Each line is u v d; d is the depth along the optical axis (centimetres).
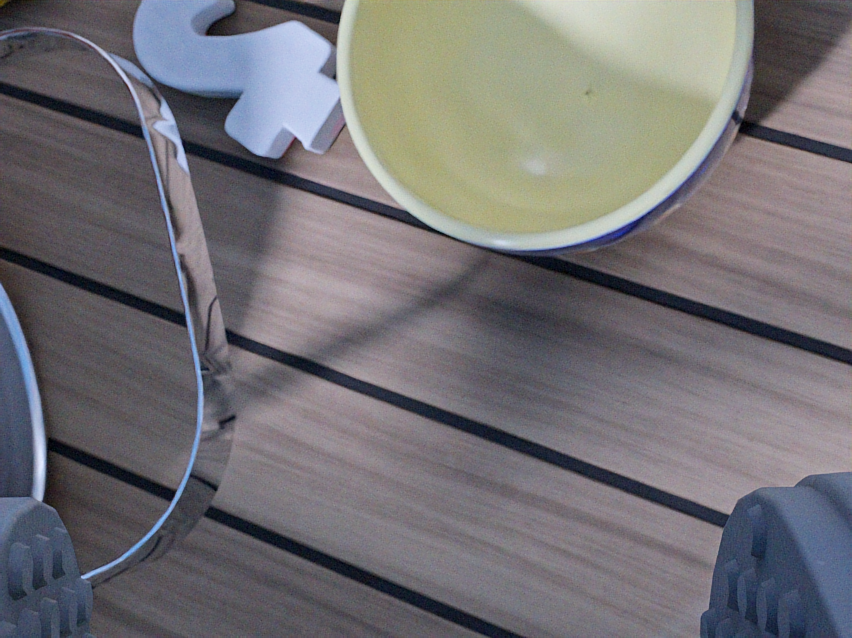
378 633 44.0
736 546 9.1
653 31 42.2
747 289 41.6
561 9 43.3
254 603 45.5
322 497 45.2
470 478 43.6
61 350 49.0
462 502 43.6
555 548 42.5
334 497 45.0
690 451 41.5
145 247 48.4
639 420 42.1
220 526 46.2
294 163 47.0
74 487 48.2
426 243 45.0
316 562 45.1
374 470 44.7
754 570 8.7
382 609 44.0
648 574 41.5
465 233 37.8
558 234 36.9
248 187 47.4
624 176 41.8
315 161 46.7
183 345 47.5
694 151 36.0
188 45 47.3
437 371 44.4
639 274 42.7
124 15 49.9
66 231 49.5
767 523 8.3
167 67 47.5
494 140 43.3
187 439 47.0
